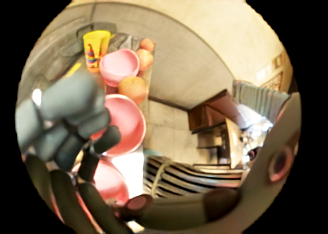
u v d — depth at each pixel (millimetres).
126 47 322
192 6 202
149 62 268
